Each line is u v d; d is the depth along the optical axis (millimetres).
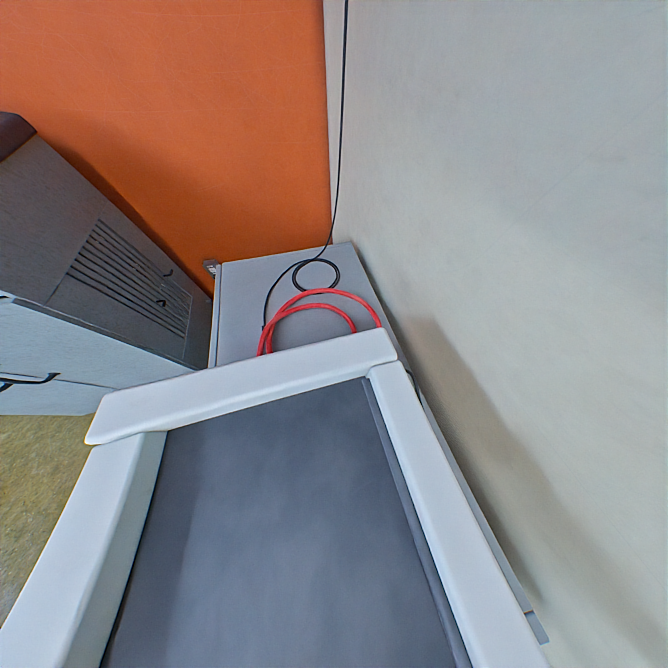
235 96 673
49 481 1043
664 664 218
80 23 567
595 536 225
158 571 192
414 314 445
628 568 212
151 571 193
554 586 291
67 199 640
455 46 248
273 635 174
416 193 350
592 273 171
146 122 683
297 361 245
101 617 176
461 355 329
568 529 247
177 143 727
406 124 344
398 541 195
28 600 171
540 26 183
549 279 195
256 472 223
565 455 224
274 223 1021
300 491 213
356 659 169
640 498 186
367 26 410
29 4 551
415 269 402
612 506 204
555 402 217
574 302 183
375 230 550
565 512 244
